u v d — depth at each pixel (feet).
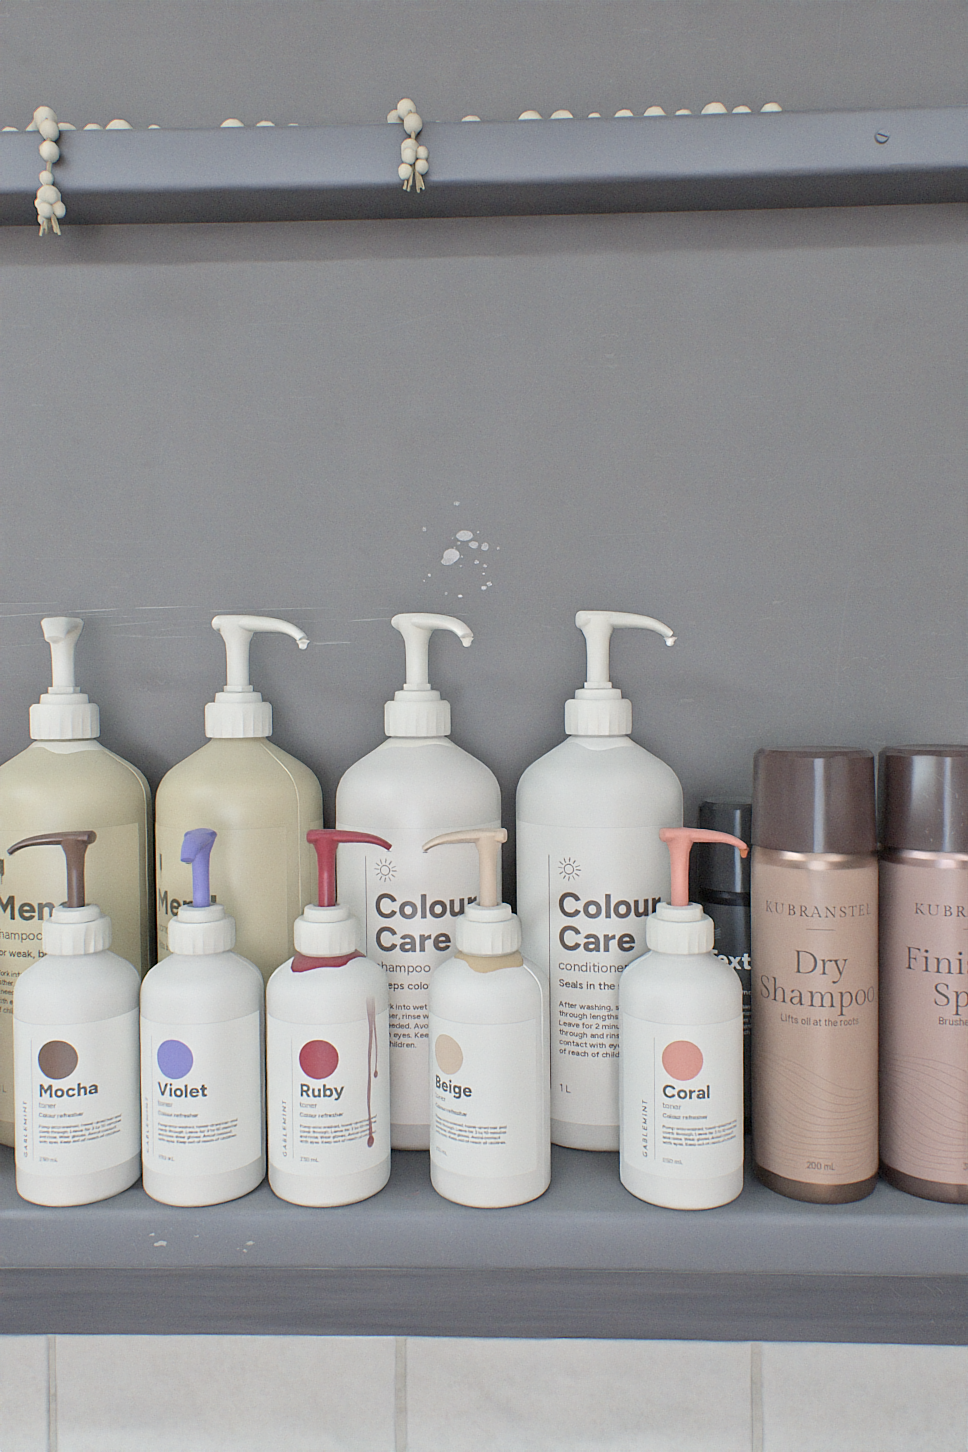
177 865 1.906
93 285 2.148
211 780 1.894
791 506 2.117
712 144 1.956
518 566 2.139
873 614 2.119
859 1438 2.153
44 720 1.975
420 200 2.042
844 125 1.947
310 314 2.135
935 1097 1.696
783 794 1.700
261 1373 2.190
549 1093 1.753
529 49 2.103
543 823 1.899
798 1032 1.696
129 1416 2.203
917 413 2.102
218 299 2.141
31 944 1.897
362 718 2.161
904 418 2.103
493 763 2.155
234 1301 2.152
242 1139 1.730
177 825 1.903
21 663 2.180
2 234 2.151
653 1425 2.166
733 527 2.122
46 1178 1.709
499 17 2.103
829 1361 2.150
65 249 2.147
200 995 1.694
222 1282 2.151
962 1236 1.653
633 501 2.127
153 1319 2.159
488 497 2.136
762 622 2.127
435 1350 2.177
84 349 2.153
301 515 2.150
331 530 2.149
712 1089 1.672
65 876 1.900
